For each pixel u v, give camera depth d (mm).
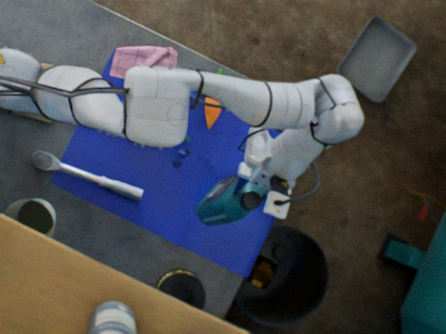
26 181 1624
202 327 1004
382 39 2584
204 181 1639
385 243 2509
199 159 1643
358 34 2586
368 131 2555
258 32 2571
